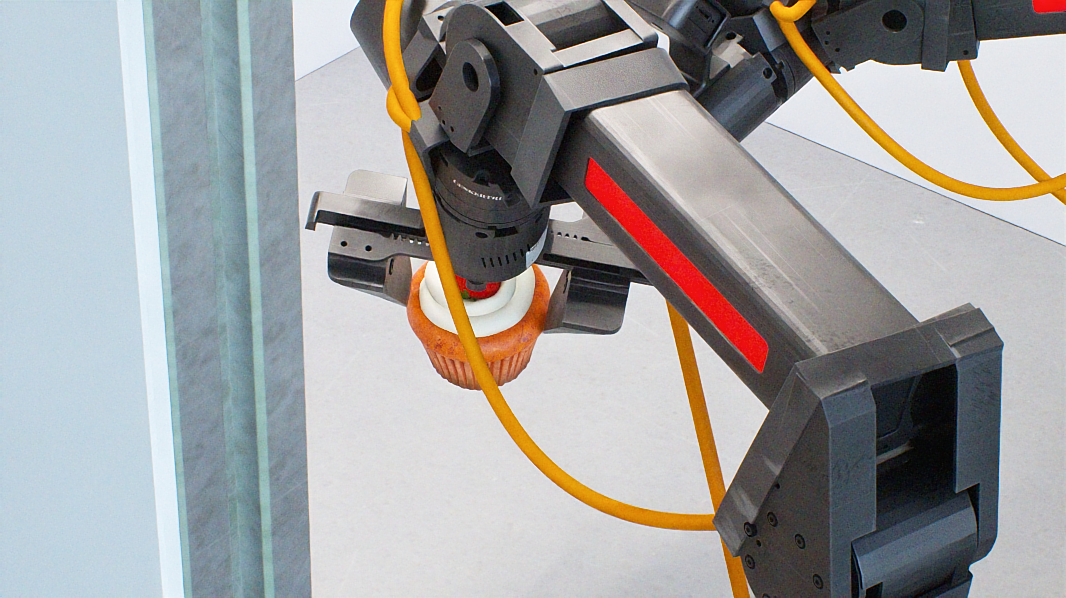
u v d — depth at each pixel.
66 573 0.565
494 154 1.122
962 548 0.979
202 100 0.489
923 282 1.853
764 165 1.980
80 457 0.539
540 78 1.033
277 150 0.514
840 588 0.949
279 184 0.518
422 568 1.578
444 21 1.119
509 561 1.586
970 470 0.968
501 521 1.618
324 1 2.059
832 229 1.908
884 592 0.962
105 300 0.507
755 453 0.960
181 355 0.514
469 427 1.697
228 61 0.498
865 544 0.953
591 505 1.166
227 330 0.538
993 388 0.958
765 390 0.972
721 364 1.763
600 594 1.563
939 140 1.929
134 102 0.474
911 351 0.937
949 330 0.947
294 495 0.566
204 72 0.500
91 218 0.497
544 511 1.627
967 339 0.946
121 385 0.517
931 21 1.332
